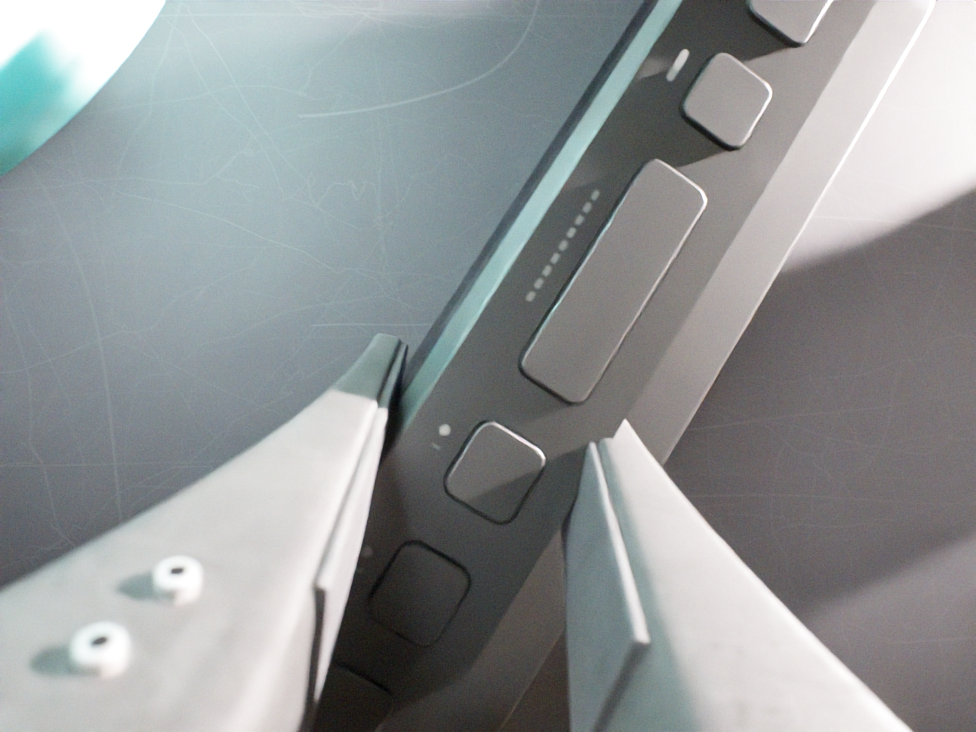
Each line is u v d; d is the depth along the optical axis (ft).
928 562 0.614
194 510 0.180
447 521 0.262
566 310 0.266
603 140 0.272
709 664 0.169
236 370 0.525
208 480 0.194
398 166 0.544
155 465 0.516
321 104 0.535
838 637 0.600
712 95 0.276
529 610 0.347
